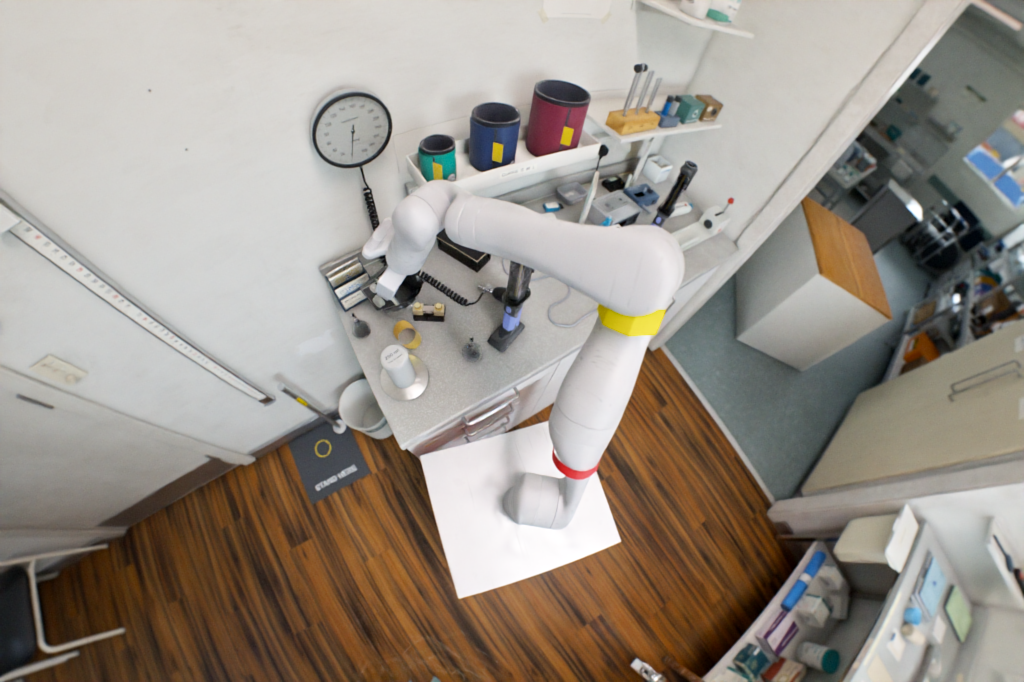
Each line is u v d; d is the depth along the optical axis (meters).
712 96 0.914
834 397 2.015
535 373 0.872
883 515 0.970
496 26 0.567
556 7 0.578
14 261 0.307
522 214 0.369
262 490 1.397
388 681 1.115
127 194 0.398
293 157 0.578
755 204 1.049
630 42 0.747
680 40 0.804
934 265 3.087
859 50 0.523
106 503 0.924
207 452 1.141
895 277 2.906
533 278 0.985
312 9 0.375
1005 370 0.811
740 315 2.137
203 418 1.001
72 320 0.455
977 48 1.719
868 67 0.529
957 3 0.306
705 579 1.443
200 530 1.250
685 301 1.506
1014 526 0.519
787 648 1.045
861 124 0.622
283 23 0.368
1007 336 0.908
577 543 0.793
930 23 0.364
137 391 0.713
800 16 0.587
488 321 0.908
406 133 0.689
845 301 1.458
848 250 1.554
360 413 1.580
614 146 1.077
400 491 1.503
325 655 1.122
